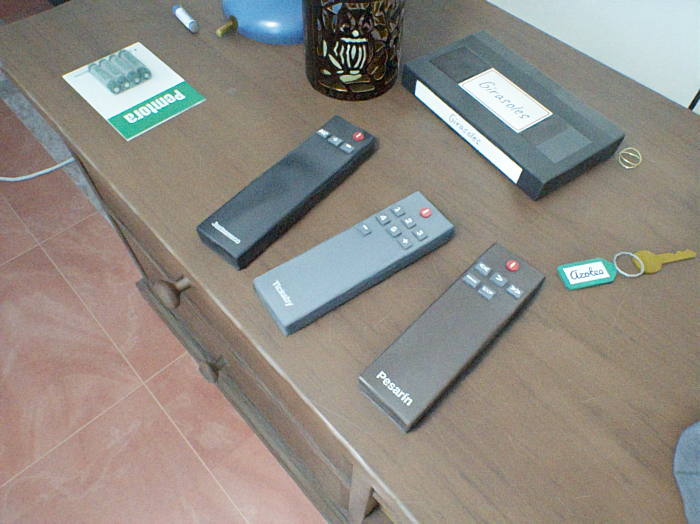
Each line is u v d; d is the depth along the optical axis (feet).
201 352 2.894
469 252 1.371
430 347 1.151
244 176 1.499
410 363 1.130
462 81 1.626
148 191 1.459
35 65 1.745
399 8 1.498
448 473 1.067
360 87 1.721
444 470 1.070
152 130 1.592
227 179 1.491
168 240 1.369
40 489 2.681
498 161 1.510
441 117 1.634
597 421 1.134
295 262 1.266
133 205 1.431
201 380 3.014
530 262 1.358
